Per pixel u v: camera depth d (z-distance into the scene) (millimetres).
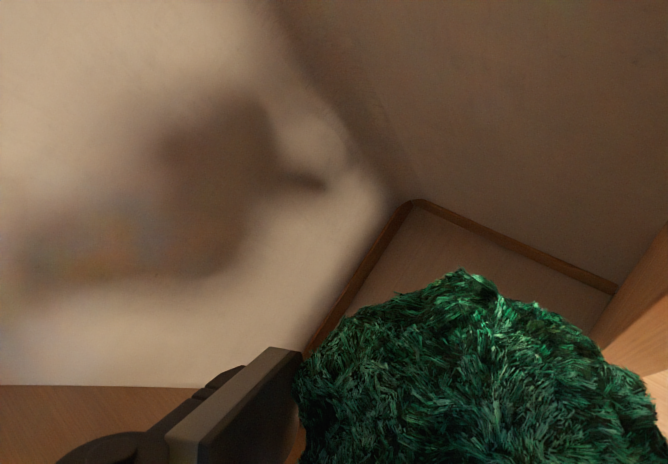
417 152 834
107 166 504
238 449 65
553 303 954
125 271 585
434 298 80
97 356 617
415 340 75
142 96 498
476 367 67
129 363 667
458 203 966
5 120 420
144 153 530
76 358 594
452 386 68
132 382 690
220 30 533
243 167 656
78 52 437
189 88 535
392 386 72
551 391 62
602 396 63
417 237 1135
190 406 73
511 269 1012
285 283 884
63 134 458
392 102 704
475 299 75
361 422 72
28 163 448
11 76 410
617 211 612
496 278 1018
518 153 618
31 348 542
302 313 994
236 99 593
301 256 884
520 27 413
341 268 1038
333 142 793
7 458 448
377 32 554
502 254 1032
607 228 673
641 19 345
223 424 61
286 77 641
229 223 687
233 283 761
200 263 680
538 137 554
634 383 68
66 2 415
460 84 548
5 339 514
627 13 346
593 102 447
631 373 69
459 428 68
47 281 516
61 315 549
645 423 66
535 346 67
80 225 513
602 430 60
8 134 426
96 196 511
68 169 476
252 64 588
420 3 462
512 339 68
